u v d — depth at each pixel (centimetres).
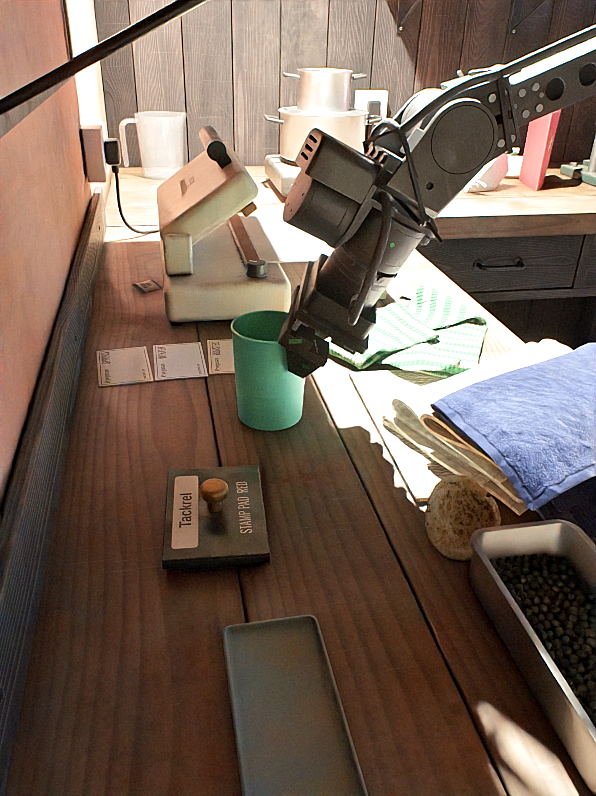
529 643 39.2
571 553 47.5
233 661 40.8
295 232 102.1
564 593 45.3
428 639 43.1
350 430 64.9
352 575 47.9
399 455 60.4
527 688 40.0
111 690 39.2
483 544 46.8
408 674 40.7
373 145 53.7
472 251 148.2
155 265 106.6
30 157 62.1
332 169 49.7
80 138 106.1
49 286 67.0
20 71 60.4
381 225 49.9
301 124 143.9
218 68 168.9
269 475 58.2
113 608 44.6
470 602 45.9
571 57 49.9
